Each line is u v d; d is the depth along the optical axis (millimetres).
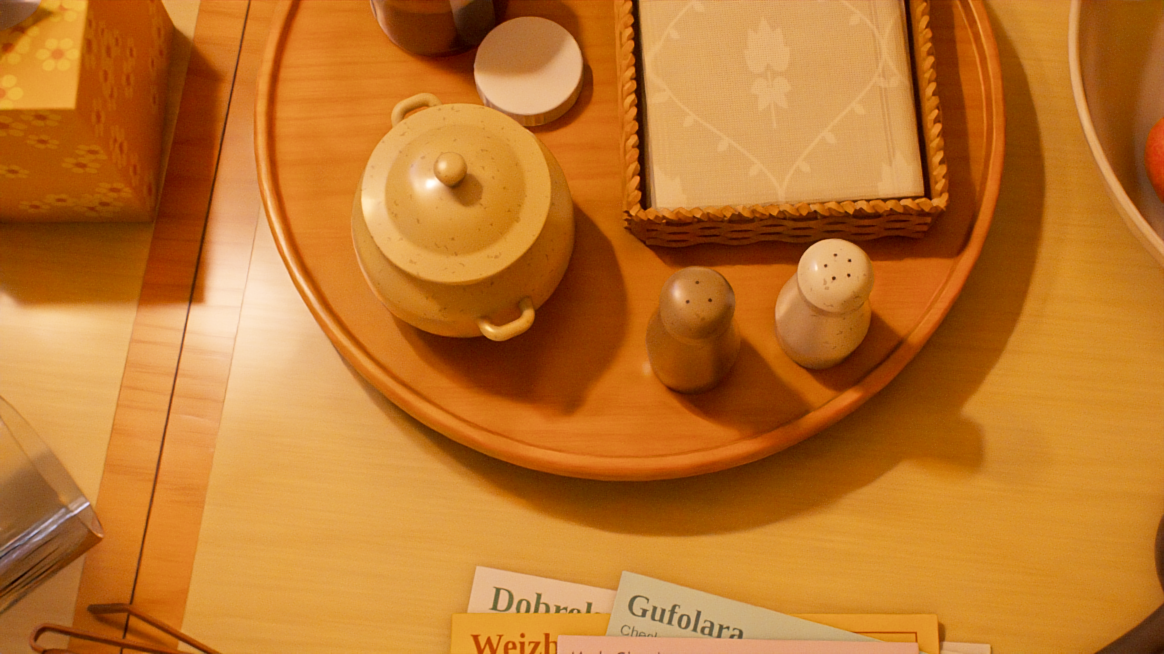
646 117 768
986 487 763
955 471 765
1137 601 744
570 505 765
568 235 716
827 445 771
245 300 803
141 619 734
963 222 766
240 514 769
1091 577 748
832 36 773
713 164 752
